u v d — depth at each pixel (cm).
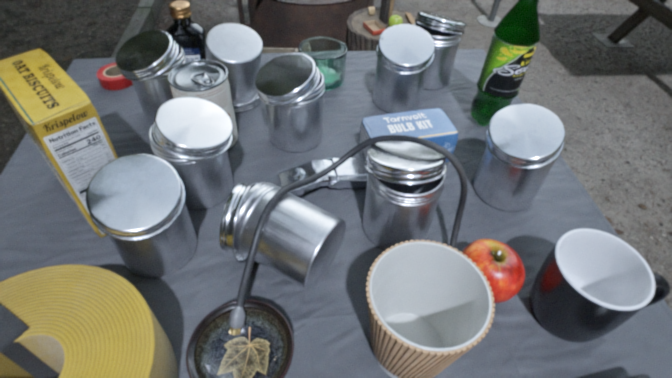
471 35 301.9
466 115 69.0
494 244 43.1
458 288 37.3
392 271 37.7
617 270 41.5
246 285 38.8
